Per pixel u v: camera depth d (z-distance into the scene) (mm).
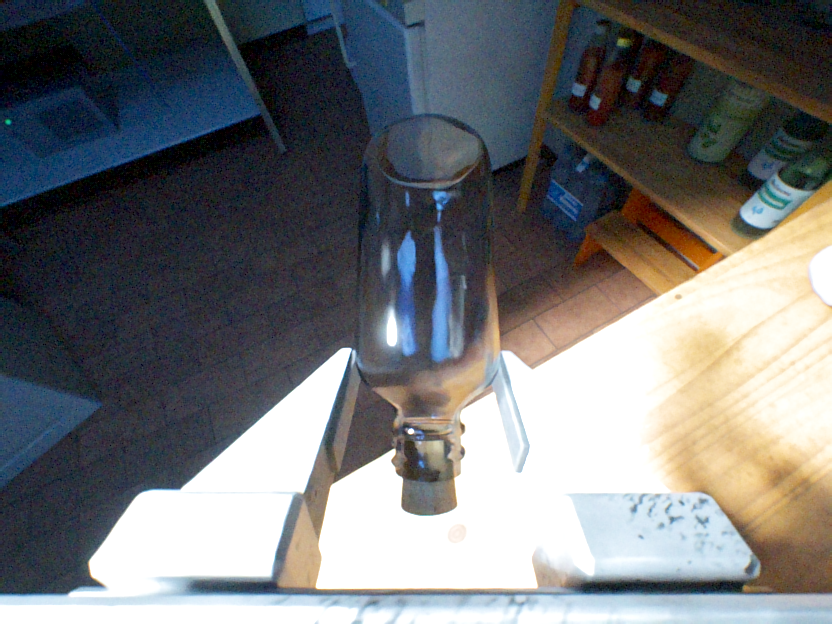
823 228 305
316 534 66
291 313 1365
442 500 80
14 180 1573
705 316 274
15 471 1130
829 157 745
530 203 1544
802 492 213
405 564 212
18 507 1093
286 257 1511
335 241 1532
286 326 1337
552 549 57
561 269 1358
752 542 203
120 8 1977
